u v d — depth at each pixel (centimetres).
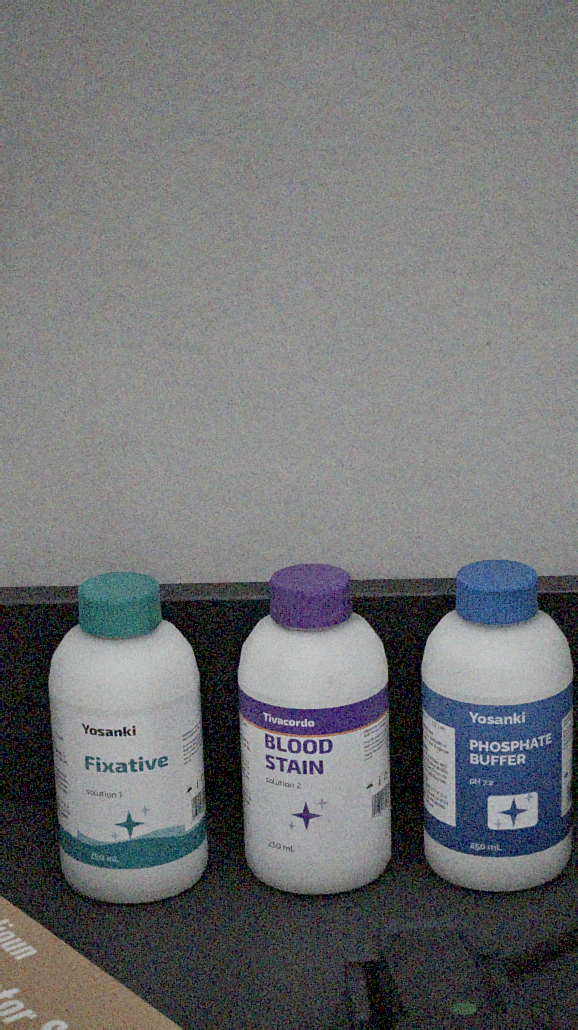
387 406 110.9
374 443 111.6
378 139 106.8
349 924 103.2
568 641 111.7
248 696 103.7
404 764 114.0
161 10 105.2
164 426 111.5
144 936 102.8
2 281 109.4
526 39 105.2
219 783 114.5
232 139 107.0
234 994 98.2
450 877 105.6
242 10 105.1
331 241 108.4
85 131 107.0
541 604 111.1
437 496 112.3
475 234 108.2
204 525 113.1
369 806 104.7
